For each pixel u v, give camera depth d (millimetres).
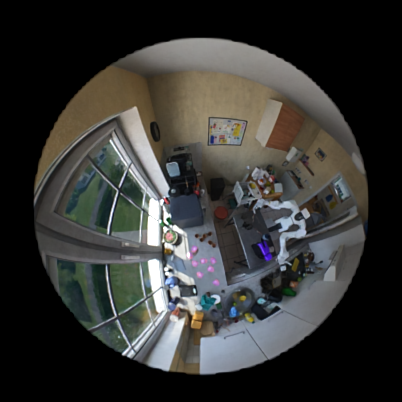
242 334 255
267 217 2236
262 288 844
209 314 720
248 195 1893
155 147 841
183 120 896
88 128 105
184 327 467
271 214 2275
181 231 1249
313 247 915
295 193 1936
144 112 495
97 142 267
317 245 830
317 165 1121
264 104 660
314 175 1296
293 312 221
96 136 239
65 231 110
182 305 783
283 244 903
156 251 965
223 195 2521
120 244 446
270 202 1302
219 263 1054
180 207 991
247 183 1823
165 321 485
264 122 868
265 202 1340
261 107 715
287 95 351
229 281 1080
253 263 1105
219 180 1970
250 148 1408
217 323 622
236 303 837
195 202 1019
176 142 1170
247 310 705
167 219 1279
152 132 691
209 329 513
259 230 1333
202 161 1586
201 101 697
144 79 273
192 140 1191
